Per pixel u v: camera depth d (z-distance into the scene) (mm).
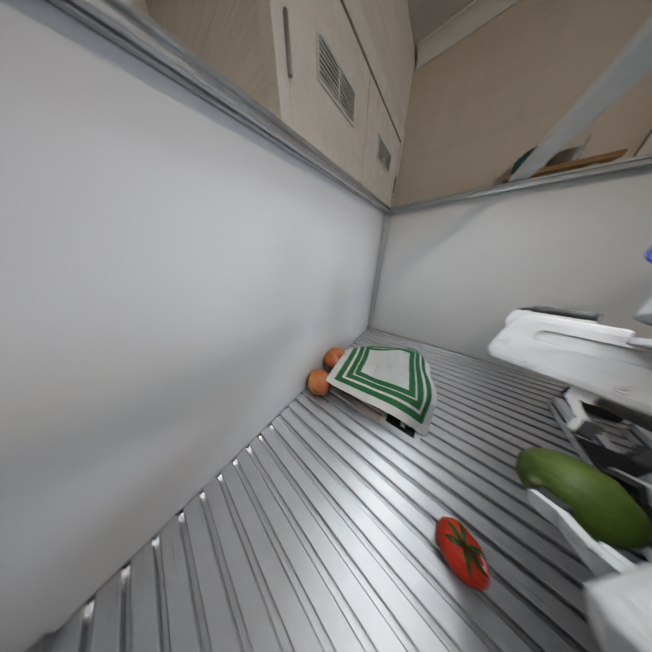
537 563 212
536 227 418
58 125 107
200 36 399
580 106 195
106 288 142
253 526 246
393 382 418
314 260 361
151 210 150
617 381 129
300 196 282
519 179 393
